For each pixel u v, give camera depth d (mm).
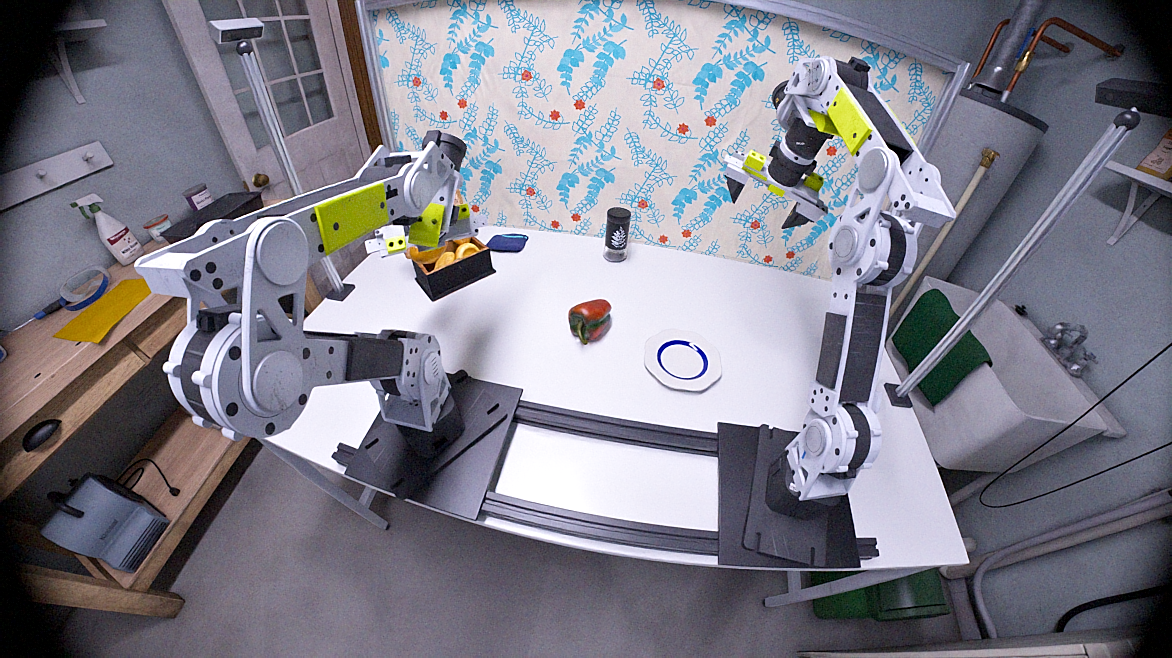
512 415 538
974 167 801
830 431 345
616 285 844
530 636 892
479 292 801
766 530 413
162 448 890
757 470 477
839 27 485
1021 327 806
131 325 586
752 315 799
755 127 703
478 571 1024
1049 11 635
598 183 884
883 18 911
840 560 383
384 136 824
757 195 820
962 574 852
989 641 498
